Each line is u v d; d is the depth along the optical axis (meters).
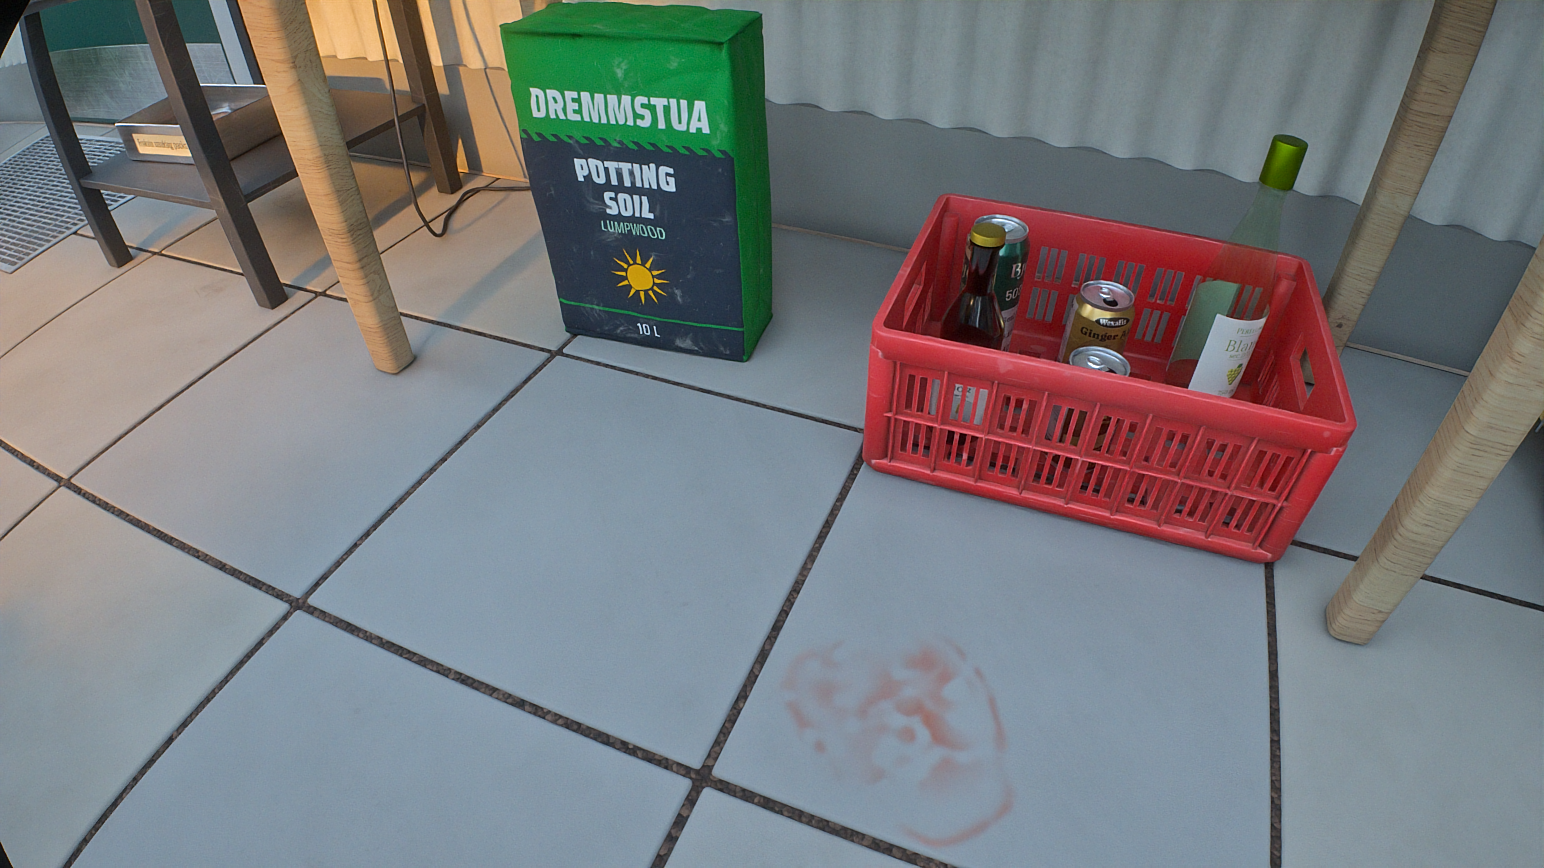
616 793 0.537
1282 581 0.687
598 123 0.755
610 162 0.778
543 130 0.774
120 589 0.646
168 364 0.902
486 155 1.291
